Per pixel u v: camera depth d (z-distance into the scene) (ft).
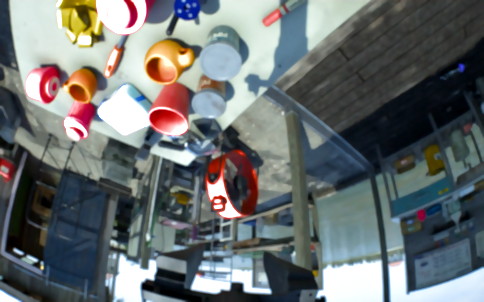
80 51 1.308
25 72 1.320
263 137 7.478
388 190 6.497
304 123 6.720
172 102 1.537
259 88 1.745
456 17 2.493
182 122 1.788
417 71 4.279
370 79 4.882
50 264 8.009
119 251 18.643
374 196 8.760
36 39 1.069
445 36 3.072
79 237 10.021
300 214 4.464
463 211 4.581
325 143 7.646
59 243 8.948
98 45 1.298
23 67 1.259
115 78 1.611
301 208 4.496
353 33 3.860
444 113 5.400
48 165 10.749
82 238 10.135
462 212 4.613
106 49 1.344
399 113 5.841
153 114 1.663
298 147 5.247
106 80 1.619
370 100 5.545
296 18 1.191
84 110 1.750
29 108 5.735
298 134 5.479
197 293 0.523
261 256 13.003
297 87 5.433
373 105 5.706
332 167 9.302
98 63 1.447
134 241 8.367
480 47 2.674
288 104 5.901
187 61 1.282
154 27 1.247
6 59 3.445
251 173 8.183
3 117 5.097
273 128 7.017
